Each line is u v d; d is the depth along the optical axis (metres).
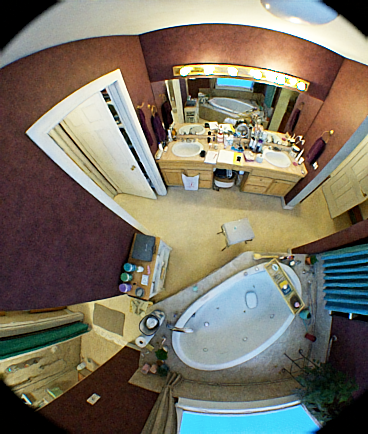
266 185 2.053
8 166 0.265
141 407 0.465
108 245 1.091
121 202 2.647
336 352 0.526
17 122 0.243
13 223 0.319
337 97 0.697
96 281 0.916
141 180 2.037
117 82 0.770
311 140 1.356
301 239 1.979
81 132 1.242
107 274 1.067
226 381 0.880
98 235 0.959
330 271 0.892
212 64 0.976
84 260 0.803
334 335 0.661
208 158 1.812
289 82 0.900
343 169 1.662
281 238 2.040
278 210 2.263
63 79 0.360
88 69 0.470
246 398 0.605
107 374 0.747
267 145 1.886
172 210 2.453
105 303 1.809
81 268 0.768
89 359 1.300
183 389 0.776
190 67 1.021
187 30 0.650
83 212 0.789
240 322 1.525
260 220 2.219
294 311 1.118
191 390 0.770
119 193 2.758
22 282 0.333
